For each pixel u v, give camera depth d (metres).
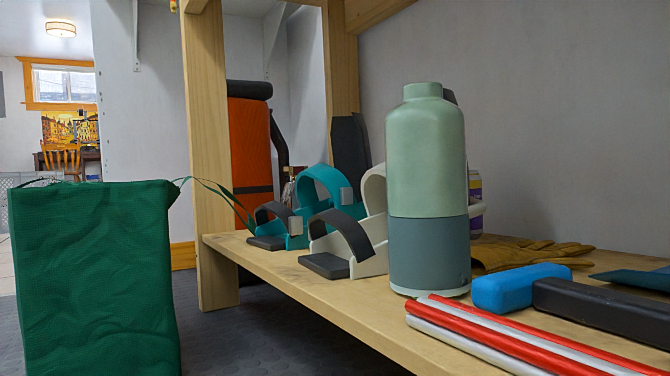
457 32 0.850
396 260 0.429
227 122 0.983
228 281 0.991
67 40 5.659
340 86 1.129
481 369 0.275
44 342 0.541
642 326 0.294
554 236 0.695
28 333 0.532
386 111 1.076
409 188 0.411
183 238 1.426
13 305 1.097
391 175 0.428
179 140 1.414
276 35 1.449
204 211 0.962
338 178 0.773
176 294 1.125
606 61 0.606
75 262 0.560
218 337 0.815
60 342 0.550
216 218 0.975
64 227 0.556
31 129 6.367
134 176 1.349
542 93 0.697
